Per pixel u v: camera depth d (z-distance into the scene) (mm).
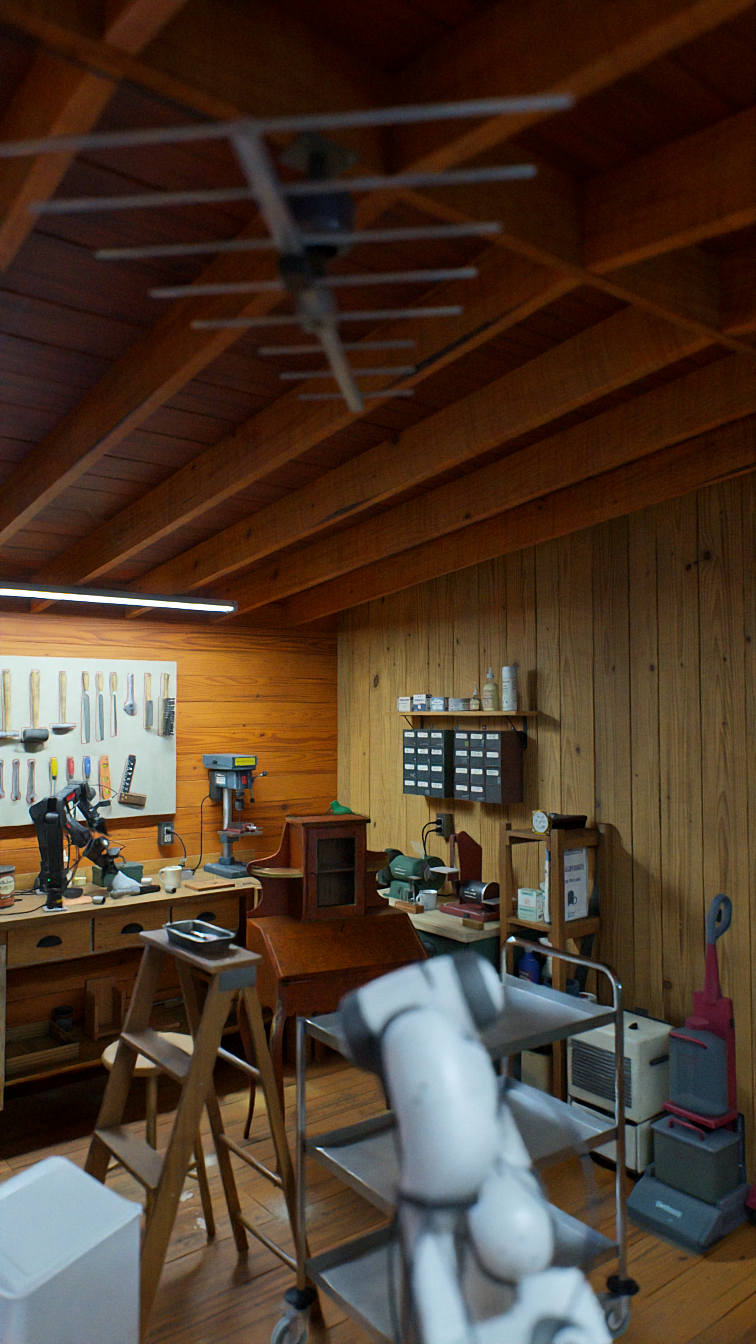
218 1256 2854
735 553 3365
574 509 3483
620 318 2199
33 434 2678
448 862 4554
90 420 2413
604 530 3839
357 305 2094
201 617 4809
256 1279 2737
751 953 3279
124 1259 1946
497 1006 1160
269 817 5026
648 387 2653
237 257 1798
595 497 3405
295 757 5145
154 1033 2660
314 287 1251
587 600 3902
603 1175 3347
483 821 4366
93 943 3802
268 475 3155
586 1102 3537
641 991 3643
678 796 3530
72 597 3818
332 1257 2485
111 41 1123
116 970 4458
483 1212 1182
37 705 4197
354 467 3044
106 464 2950
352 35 1333
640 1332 2499
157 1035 2644
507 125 1249
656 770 3611
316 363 2361
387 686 4972
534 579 4144
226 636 4897
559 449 2945
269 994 3395
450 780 4403
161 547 3941
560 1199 3183
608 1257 2483
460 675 4516
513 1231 1148
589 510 3426
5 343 2153
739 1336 2482
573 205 1690
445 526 3370
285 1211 3109
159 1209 2274
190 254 1855
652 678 3636
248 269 1762
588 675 3888
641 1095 3252
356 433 2841
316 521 3216
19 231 1484
